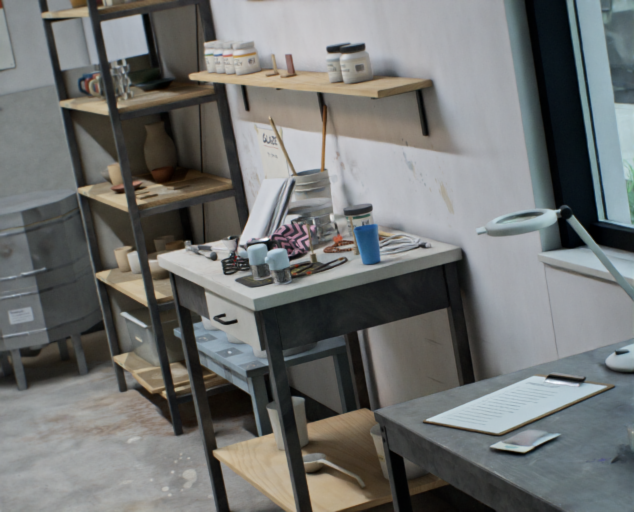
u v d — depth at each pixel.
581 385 3.537
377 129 5.244
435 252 4.833
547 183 4.383
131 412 7.136
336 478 5.146
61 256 7.746
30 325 7.712
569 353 4.398
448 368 5.176
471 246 4.805
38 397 7.644
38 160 8.525
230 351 6.035
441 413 3.517
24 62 8.444
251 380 5.770
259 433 5.834
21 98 8.451
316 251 5.141
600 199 4.391
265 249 4.839
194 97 6.559
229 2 6.282
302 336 4.732
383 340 5.637
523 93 4.323
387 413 3.592
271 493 5.112
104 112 6.497
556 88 4.305
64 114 7.224
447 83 4.692
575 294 4.288
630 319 4.056
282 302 4.675
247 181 6.603
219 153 6.860
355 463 5.255
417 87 4.759
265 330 4.683
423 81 4.764
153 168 7.167
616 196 4.462
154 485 6.126
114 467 6.420
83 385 7.720
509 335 4.712
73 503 6.079
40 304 7.696
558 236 4.416
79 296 7.819
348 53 4.992
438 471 3.388
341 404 5.944
